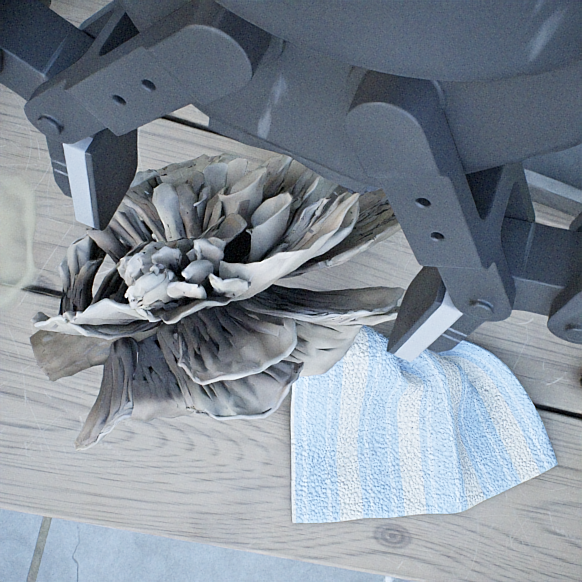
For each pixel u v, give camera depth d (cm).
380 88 10.0
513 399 56.2
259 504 51.2
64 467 48.6
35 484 48.0
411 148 10.4
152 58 11.1
